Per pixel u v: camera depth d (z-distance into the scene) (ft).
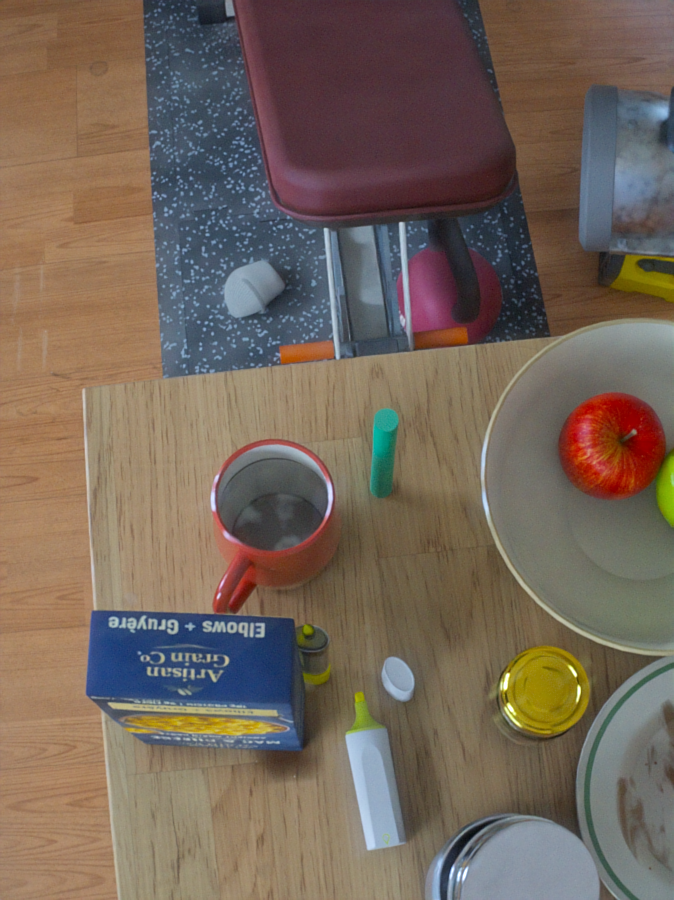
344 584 2.888
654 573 2.876
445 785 2.728
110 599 2.870
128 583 2.884
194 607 2.866
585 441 2.775
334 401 3.045
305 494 2.912
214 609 2.634
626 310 6.514
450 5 4.456
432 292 6.006
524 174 6.799
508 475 2.881
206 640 2.142
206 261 6.559
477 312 5.827
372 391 3.054
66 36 7.131
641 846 2.650
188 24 7.116
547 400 2.940
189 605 2.867
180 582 2.886
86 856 5.531
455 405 3.043
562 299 6.532
